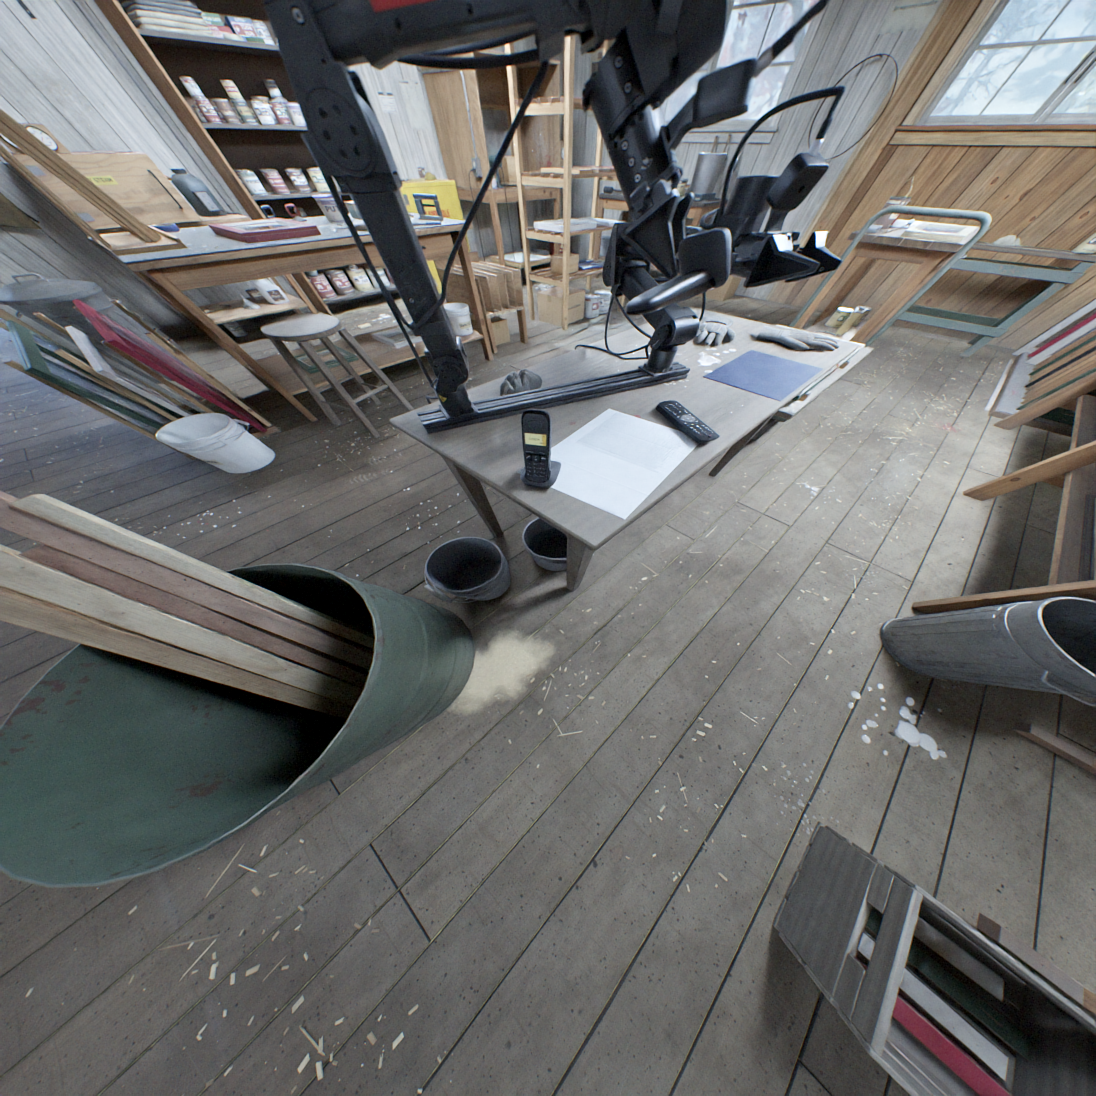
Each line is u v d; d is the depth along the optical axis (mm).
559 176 1907
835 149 2338
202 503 1411
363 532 1315
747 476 1551
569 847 732
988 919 657
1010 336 2492
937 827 757
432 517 1369
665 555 1251
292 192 2305
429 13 224
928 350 2513
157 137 1923
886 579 1187
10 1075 550
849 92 2136
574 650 1015
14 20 1500
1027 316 2373
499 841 737
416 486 1490
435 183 2598
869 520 1375
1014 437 1772
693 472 544
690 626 1068
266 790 530
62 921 658
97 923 657
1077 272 1965
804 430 1803
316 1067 555
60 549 441
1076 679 652
